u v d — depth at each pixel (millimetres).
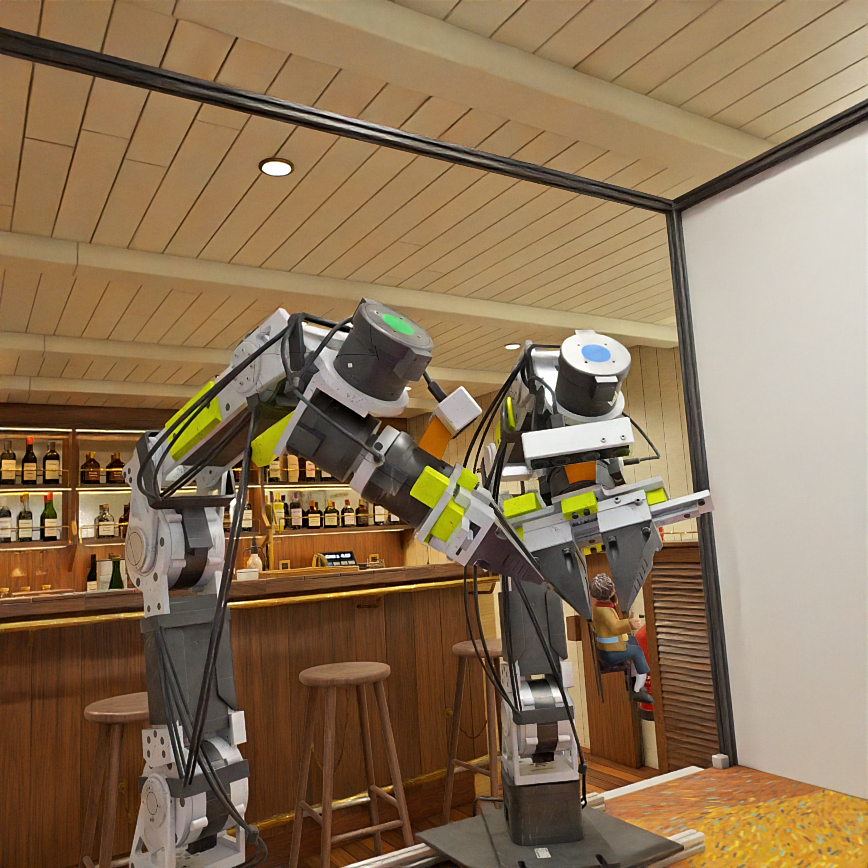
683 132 1701
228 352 3587
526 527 651
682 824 991
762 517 1188
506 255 2558
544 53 1482
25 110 1575
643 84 1605
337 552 5378
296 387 545
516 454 896
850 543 1067
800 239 1141
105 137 1694
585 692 4218
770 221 1186
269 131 1707
